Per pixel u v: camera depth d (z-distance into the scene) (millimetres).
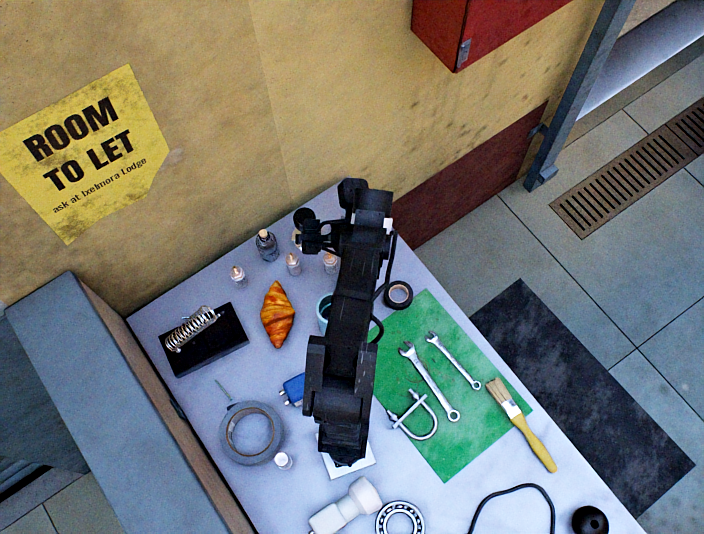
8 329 1145
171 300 1345
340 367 860
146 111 932
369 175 1542
